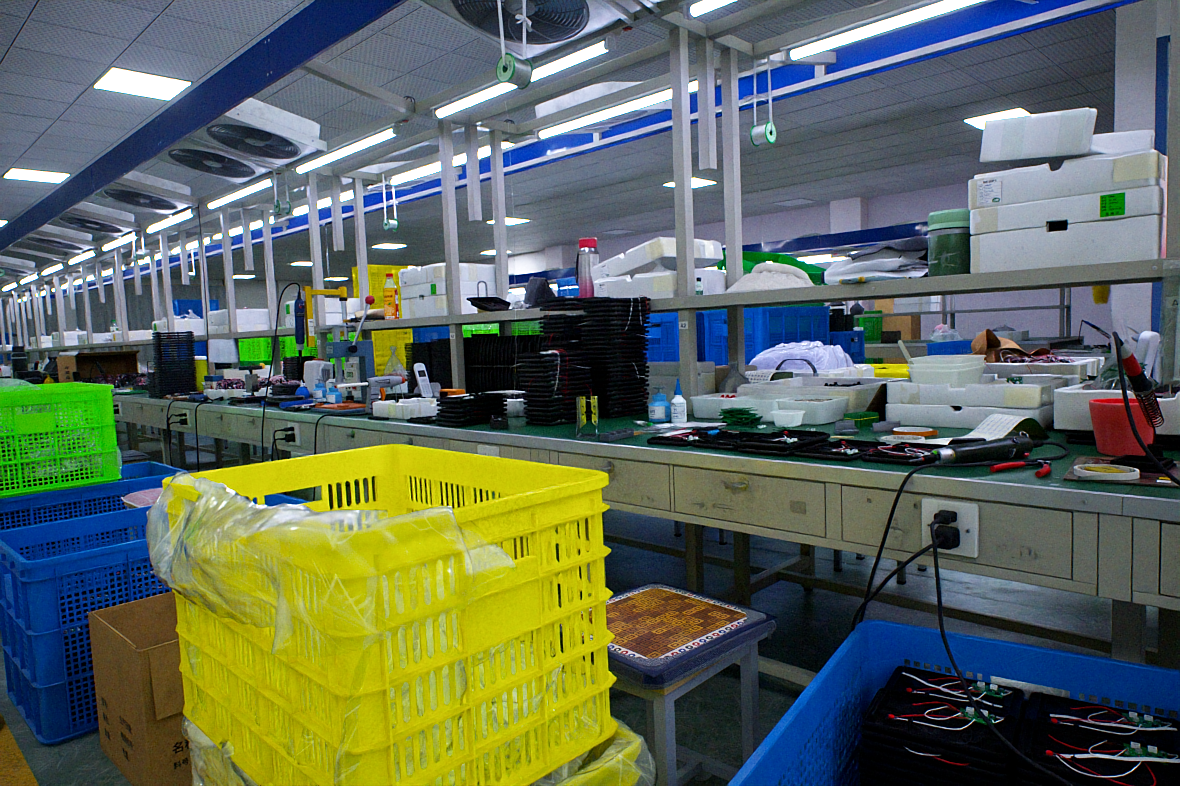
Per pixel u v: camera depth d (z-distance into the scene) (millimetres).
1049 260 1620
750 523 1500
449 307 3158
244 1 4759
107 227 5582
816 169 10637
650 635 1308
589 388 2234
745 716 1423
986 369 2100
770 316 4445
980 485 1190
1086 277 1570
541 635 1026
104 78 5963
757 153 9507
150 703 1677
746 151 9375
